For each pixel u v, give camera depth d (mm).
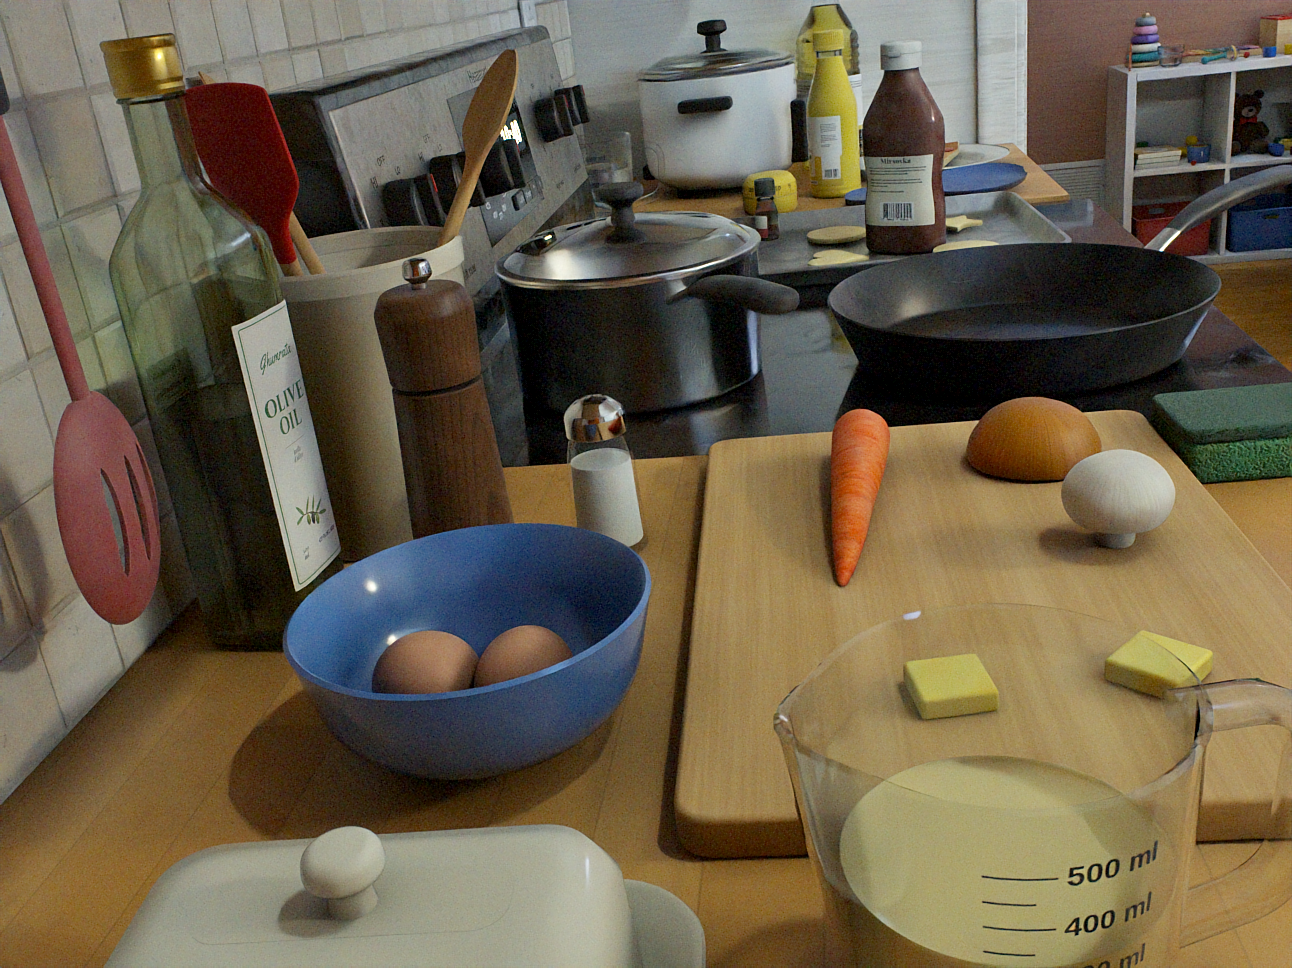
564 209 1353
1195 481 651
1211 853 421
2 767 529
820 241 1365
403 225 835
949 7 1816
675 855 451
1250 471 683
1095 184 4832
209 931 349
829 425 855
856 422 701
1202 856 420
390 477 698
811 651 536
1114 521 568
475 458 614
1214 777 429
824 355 1003
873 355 906
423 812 492
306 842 386
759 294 733
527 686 450
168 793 524
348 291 656
